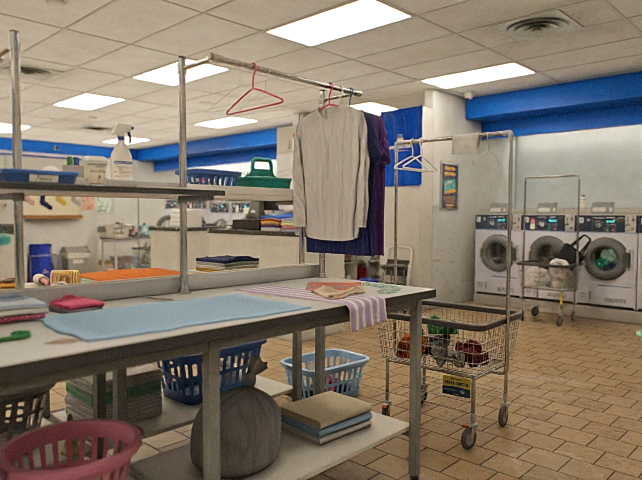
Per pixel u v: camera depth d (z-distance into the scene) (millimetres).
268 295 2349
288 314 1908
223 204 11336
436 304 3625
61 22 4702
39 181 1792
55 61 5915
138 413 2660
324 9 4371
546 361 4710
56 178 1829
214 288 2562
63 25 4777
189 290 2464
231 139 11379
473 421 2951
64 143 12776
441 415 3437
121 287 2233
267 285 2645
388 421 2666
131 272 2962
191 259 6911
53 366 1337
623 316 6442
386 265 6768
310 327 2049
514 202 8936
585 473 2673
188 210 6991
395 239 3487
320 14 4474
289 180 3028
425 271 7089
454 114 7507
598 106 6827
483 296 7653
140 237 10267
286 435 2493
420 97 7671
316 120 2723
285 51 5519
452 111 7467
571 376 4276
